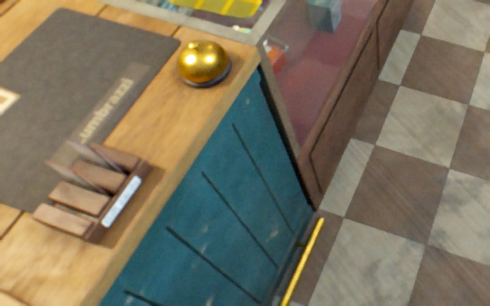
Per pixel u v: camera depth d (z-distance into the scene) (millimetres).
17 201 646
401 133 1820
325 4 1397
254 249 1136
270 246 1240
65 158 685
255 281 1203
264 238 1182
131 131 719
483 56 2065
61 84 760
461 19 2189
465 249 1572
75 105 738
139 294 731
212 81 765
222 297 1036
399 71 1995
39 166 677
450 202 1666
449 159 1764
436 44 2093
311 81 1373
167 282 800
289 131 1111
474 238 1595
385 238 1582
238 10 870
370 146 1782
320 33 1482
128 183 643
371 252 1553
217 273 978
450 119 1867
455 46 2091
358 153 1762
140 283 726
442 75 1993
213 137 796
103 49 805
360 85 1609
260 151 1016
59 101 741
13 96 742
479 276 1524
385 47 1816
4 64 778
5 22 834
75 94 750
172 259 795
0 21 834
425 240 1584
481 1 2264
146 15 870
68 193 623
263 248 1198
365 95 1718
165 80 776
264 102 969
